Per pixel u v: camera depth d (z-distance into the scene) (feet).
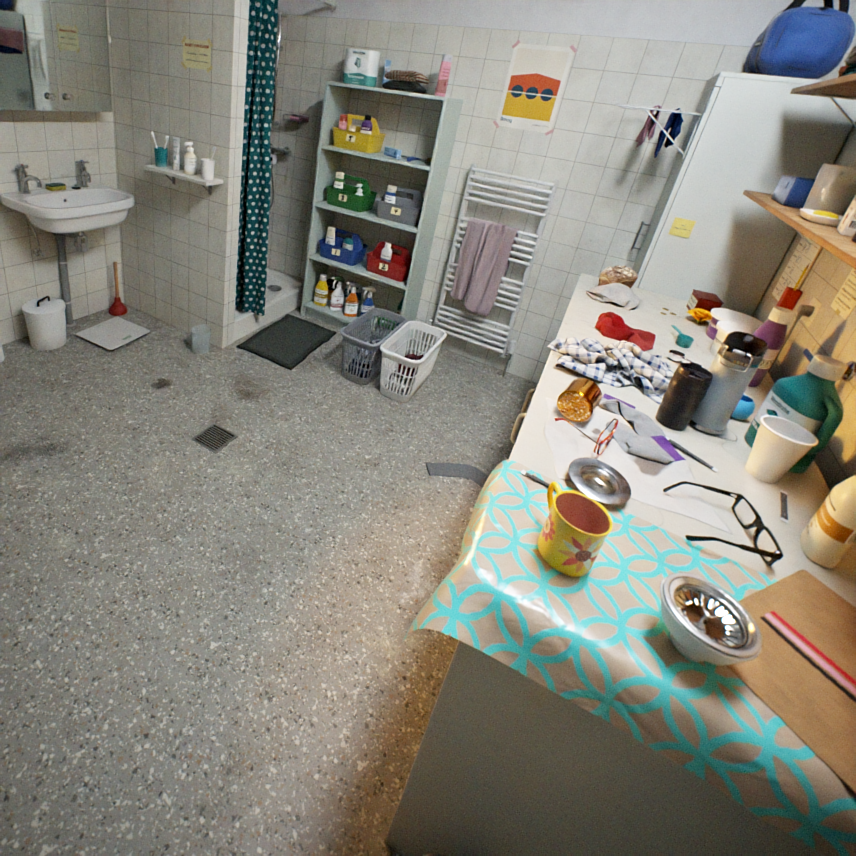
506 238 9.124
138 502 6.109
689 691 2.079
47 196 8.358
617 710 2.144
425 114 9.557
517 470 3.207
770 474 3.400
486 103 8.936
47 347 8.852
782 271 6.142
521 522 2.821
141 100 8.831
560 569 2.521
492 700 2.649
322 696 4.433
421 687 4.601
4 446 6.672
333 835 3.623
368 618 5.136
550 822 2.695
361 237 11.099
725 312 5.716
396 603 5.325
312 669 4.625
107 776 3.764
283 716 4.258
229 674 4.501
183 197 9.010
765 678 2.167
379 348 8.856
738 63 7.063
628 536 2.823
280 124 11.316
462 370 10.095
